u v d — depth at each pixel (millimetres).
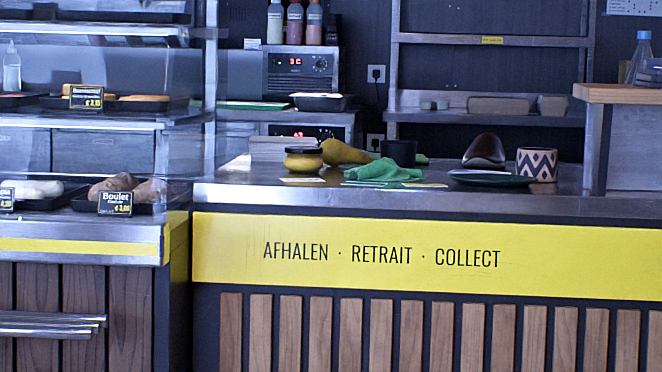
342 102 5359
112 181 2654
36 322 2232
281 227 2495
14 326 2186
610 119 2385
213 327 2546
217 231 2507
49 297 2361
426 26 6014
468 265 2471
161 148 5435
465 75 6024
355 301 2497
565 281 2459
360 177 2588
